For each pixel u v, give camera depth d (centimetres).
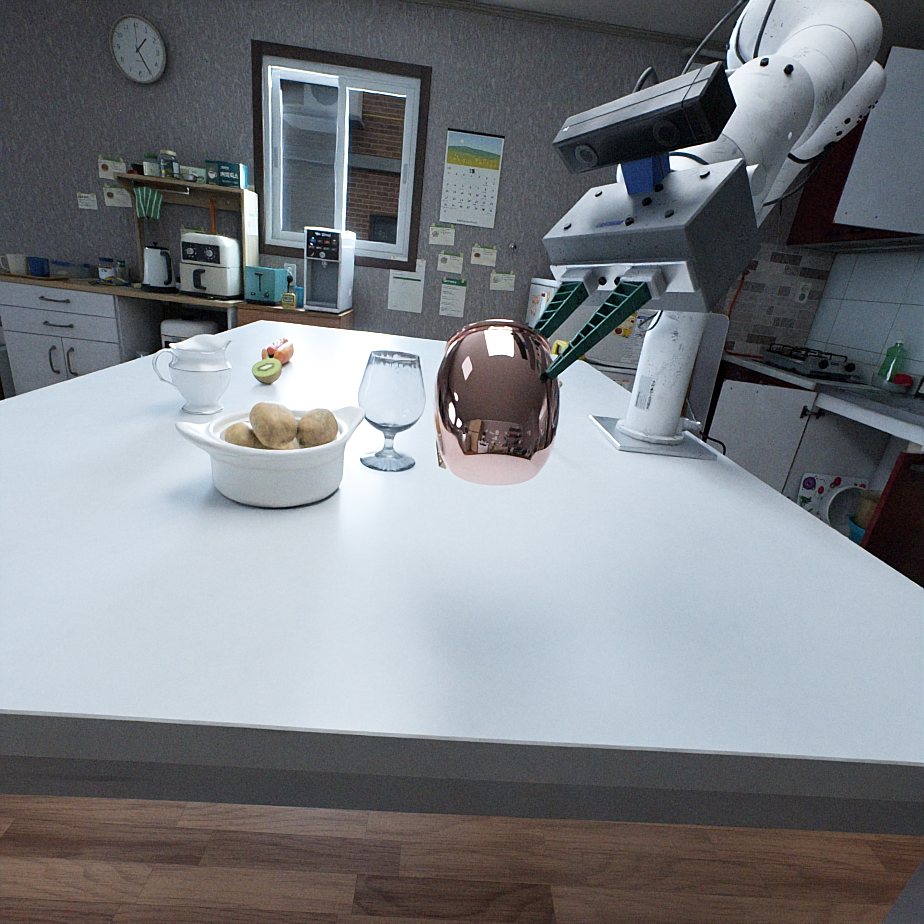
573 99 270.0
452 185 282.4
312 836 107.4
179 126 270.6
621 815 34.4
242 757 29.9
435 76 265.2
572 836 114.1
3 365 277.2
